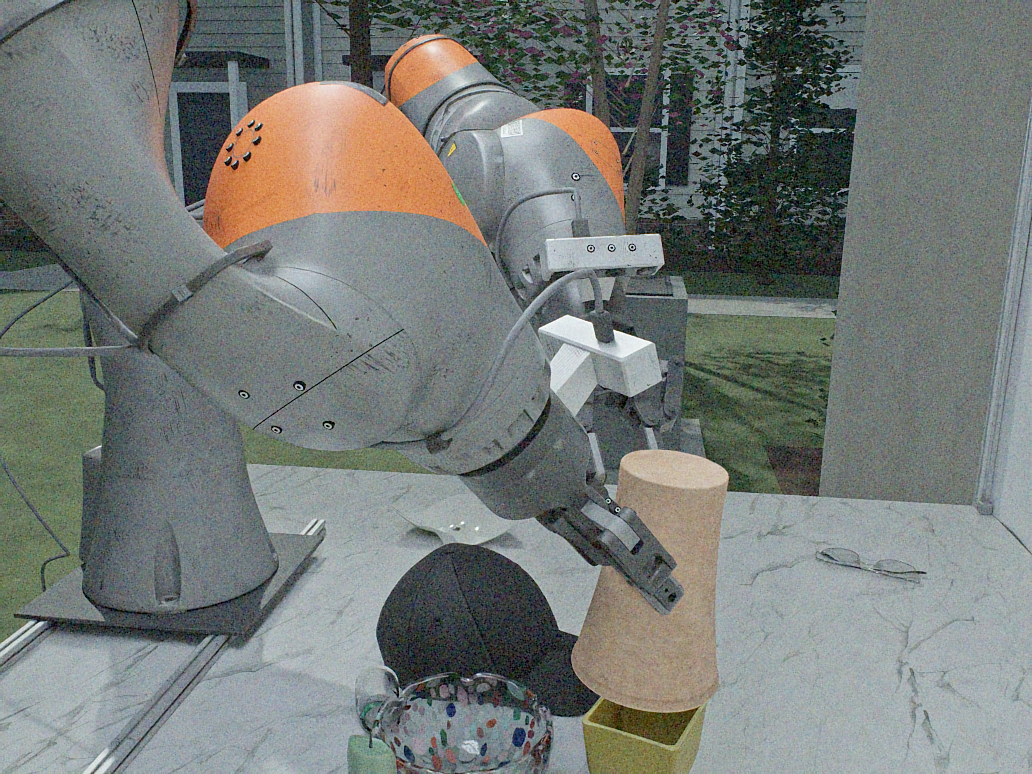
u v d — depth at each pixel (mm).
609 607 623
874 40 2984
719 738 936
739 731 948
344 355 393
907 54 2587
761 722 964
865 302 2937
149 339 399
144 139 370
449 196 446
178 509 1121
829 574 1309
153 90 381
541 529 1452
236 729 940
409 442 478
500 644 974
